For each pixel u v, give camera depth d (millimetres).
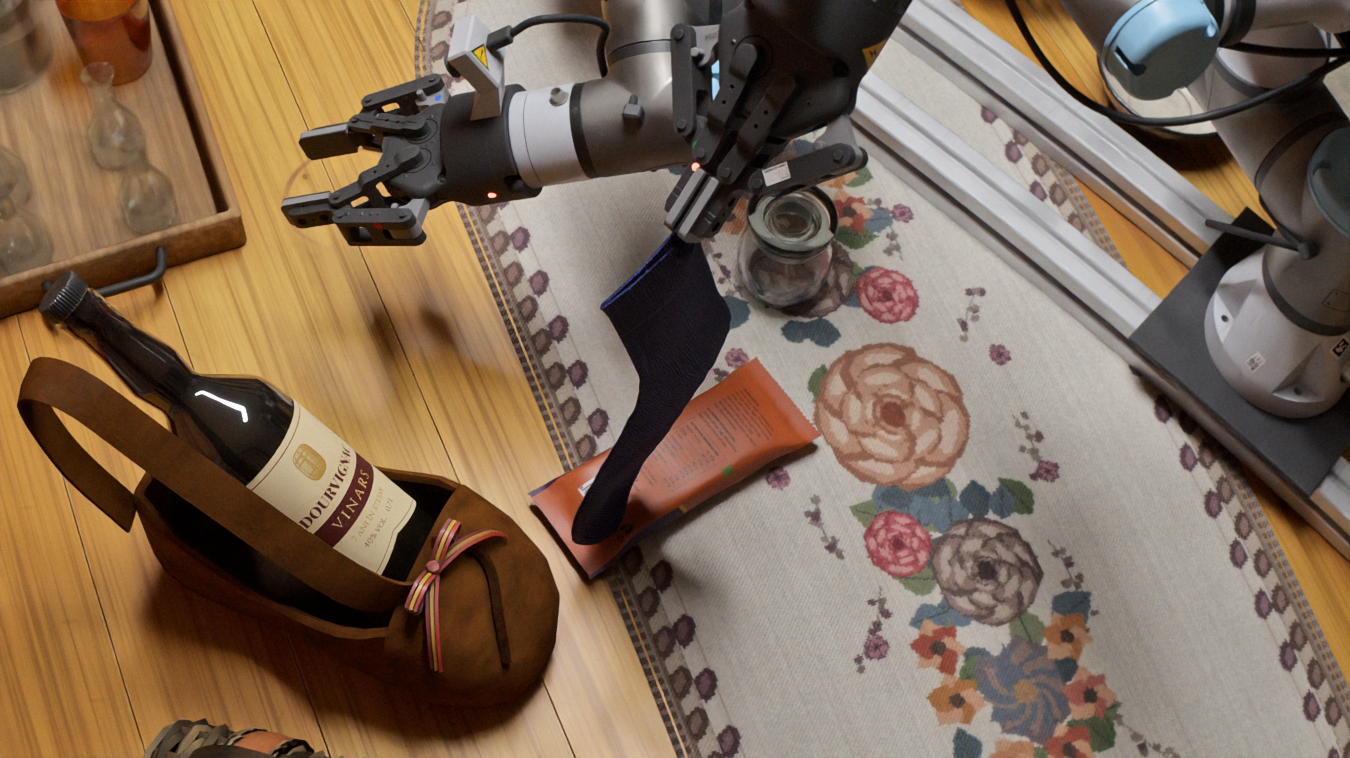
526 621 1117
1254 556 1157
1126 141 1299
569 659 1169
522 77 1420
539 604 1126
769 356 1271
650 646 1167
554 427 1256
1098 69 1388
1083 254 1250
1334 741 1080
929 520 1195
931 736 1117
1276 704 1100
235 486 1017
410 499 1122
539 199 1357
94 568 1231
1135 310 1221
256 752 928
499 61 1095
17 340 1332
